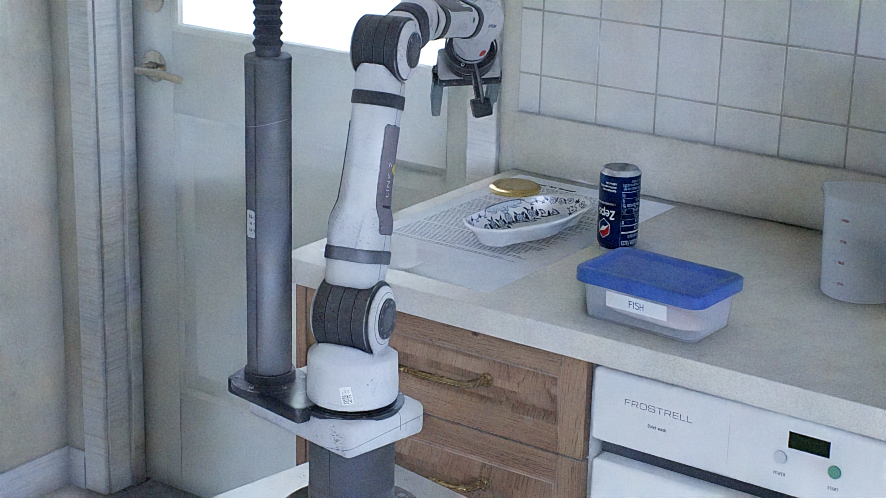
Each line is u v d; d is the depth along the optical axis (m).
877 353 2.191
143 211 3.694
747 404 2.172
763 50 2.679
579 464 2.330
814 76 2.642
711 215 2.748
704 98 2.756
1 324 3.630
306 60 3.342
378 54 1.940
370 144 1.945
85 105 3.555
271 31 1.923
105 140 3.590
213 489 3.772
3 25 3.480
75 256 3.702
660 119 2.810
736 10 2.689
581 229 2.658
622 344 2.205
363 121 1.948
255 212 1.976
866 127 2.613
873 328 2.277
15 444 3.729
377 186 1.950
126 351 3.764
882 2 2.554
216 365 3.680
